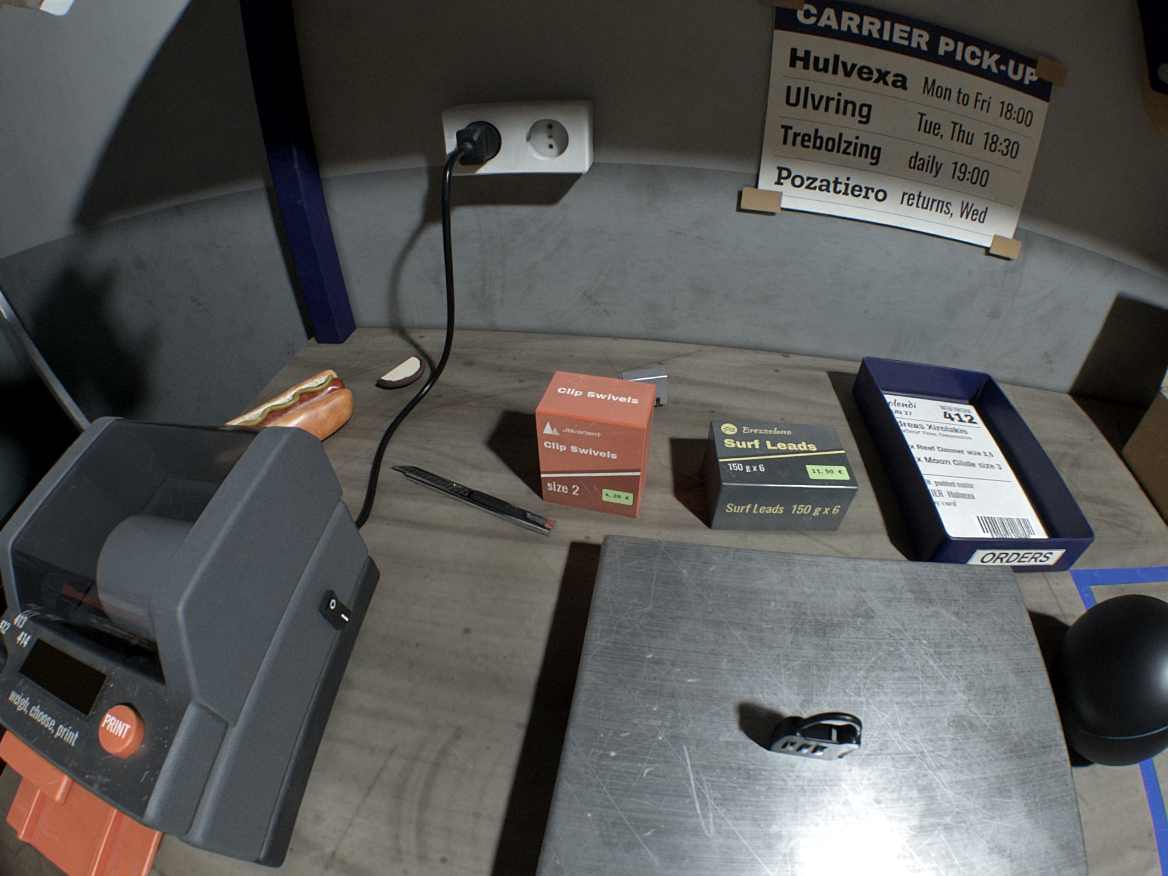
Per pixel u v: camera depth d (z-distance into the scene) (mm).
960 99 344
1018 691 216
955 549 311
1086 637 211
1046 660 264
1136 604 193
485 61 410
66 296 665
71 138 462
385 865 205
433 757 255
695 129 429
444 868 207
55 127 448
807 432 385
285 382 543
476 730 269
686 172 459
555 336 597
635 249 522
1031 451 386
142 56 395
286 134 430
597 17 372
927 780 191
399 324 626
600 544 373
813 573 295
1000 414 440
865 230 460
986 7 279
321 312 575
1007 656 234
